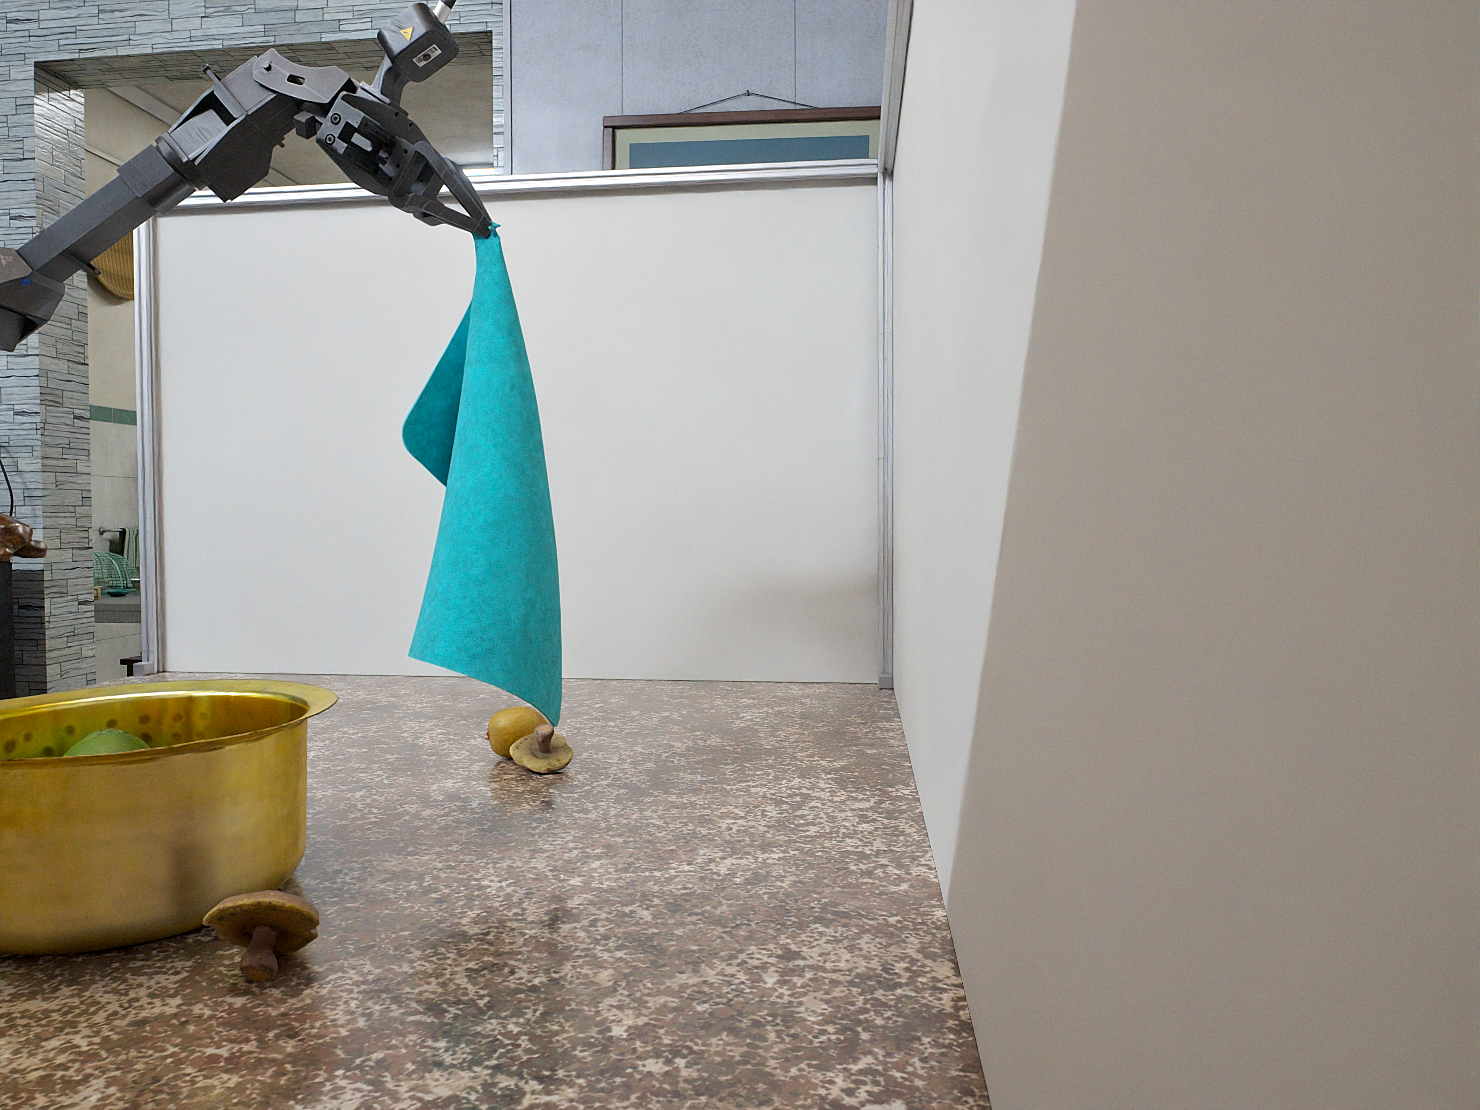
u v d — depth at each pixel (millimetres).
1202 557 150
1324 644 111
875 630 1329
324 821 736
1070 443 241
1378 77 99
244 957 473
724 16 2221
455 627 698
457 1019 445
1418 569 92
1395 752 96
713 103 2230
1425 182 91
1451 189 87
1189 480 156
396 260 1391
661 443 1355
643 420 1357
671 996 466
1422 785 91
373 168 735
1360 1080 102
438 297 1385
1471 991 84
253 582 1431
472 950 516
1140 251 182
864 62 2191
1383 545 98
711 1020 444
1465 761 85
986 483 393
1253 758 131
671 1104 380
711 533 1351
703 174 1321
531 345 1372
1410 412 94
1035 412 287
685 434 1351
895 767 889
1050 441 266
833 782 840
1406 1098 94
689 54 2233
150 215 784
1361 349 103
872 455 1322
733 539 1347
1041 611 278
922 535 754
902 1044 423
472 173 5677
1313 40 113
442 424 767
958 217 495
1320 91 111
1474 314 84
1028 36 296
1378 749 99
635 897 588
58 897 492
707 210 1338
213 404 1430
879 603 1307
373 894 593
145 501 1431
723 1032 433
